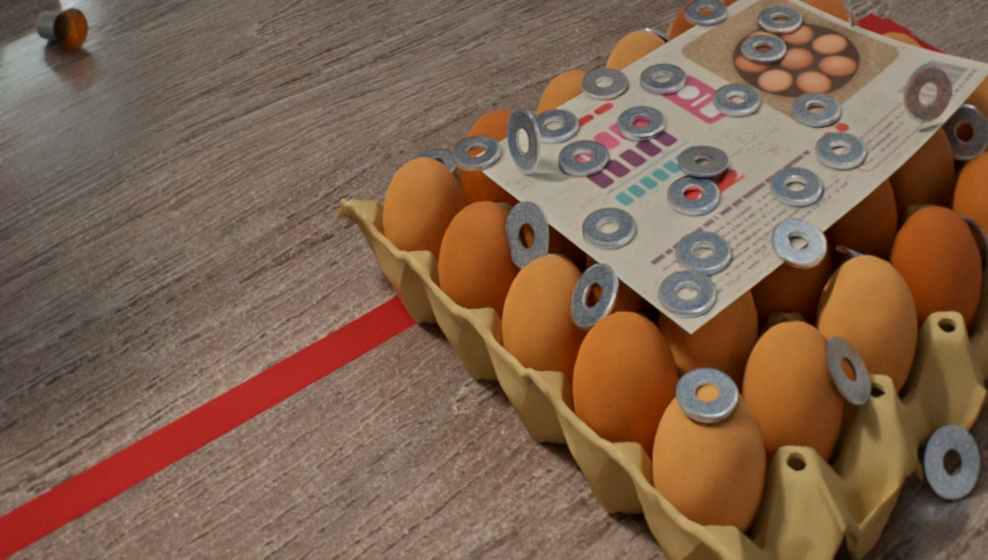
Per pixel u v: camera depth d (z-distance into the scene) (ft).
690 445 1.555
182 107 2.715
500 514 1.789
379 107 2.639
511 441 1.894
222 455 1.924
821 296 1.783
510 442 1.893
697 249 1.789
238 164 2.528
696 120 2.034
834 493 1.585
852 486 1.654
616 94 2.104
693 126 2.022
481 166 1.983
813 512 1.566
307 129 2.601
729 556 1.493
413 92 2.672
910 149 1.903
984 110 2.055
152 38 2.968
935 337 1.742
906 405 1.739
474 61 2.744
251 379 2.047
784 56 2.156
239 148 2.572
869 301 1.711
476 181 2.102
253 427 1.964
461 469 1.861
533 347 1.787
